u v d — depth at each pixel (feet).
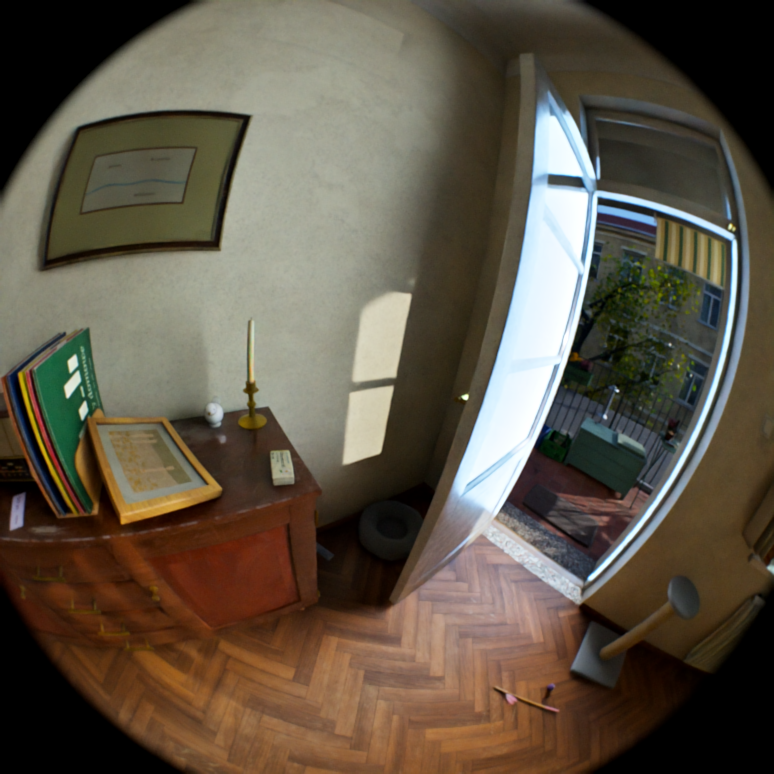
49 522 0.534
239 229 1.936
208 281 1.969
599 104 1.604
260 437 2.268
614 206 6.024
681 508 1.890
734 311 1.242
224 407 2.553
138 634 1.022
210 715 0.809
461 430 2.058
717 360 1.885
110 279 1.298
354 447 4.104
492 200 3.787
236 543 1.594
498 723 1.233
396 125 2.231
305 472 1.988
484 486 3.010
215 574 1.535
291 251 2.359
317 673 2.001
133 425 1.436
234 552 1.593
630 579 2.347
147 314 1.685
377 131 2.164
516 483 6.640
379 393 3.974
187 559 1.327
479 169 3.303
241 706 1.165
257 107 1.331
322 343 3.046
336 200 2.372
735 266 1.020
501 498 4.430
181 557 1.295
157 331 1.809
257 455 2.033
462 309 4.424
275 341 2.667
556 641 2.418
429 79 1.983
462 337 4.742
